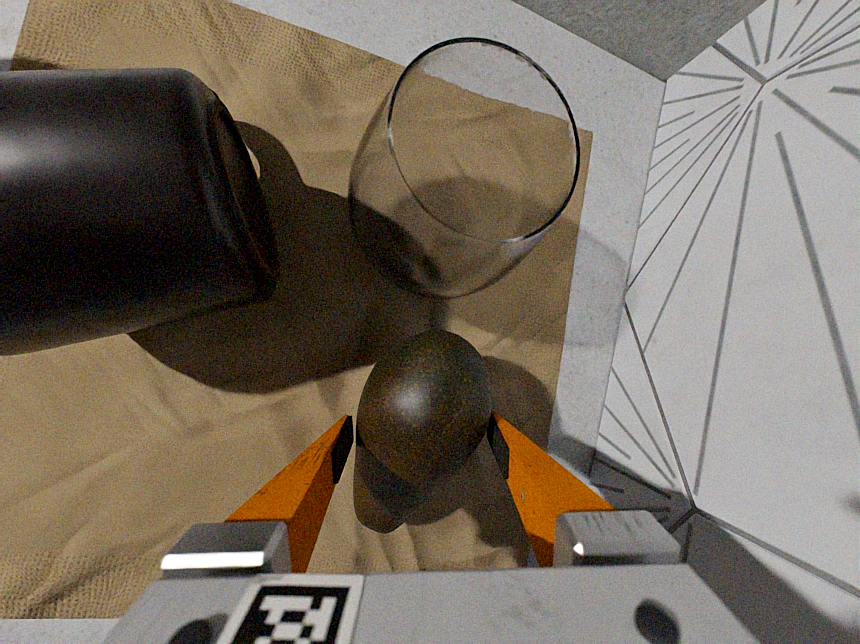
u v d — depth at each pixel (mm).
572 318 223
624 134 238
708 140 201
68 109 85
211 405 170
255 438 174
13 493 150
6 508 149
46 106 85
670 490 170
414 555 192
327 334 184
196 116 96
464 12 211
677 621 54
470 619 54
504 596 58
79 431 156
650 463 184
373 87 195
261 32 181
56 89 87
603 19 219
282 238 180
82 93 88
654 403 191
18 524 150
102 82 91
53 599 152
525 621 54
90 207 87
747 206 170
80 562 155
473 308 206
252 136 178
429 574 62
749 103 184
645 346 207
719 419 157
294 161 183
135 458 161
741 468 145
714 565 145
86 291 97
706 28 209
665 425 183
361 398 152
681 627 53
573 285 224
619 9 211
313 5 189
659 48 228
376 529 163
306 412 180
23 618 149
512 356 211
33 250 87
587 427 223
